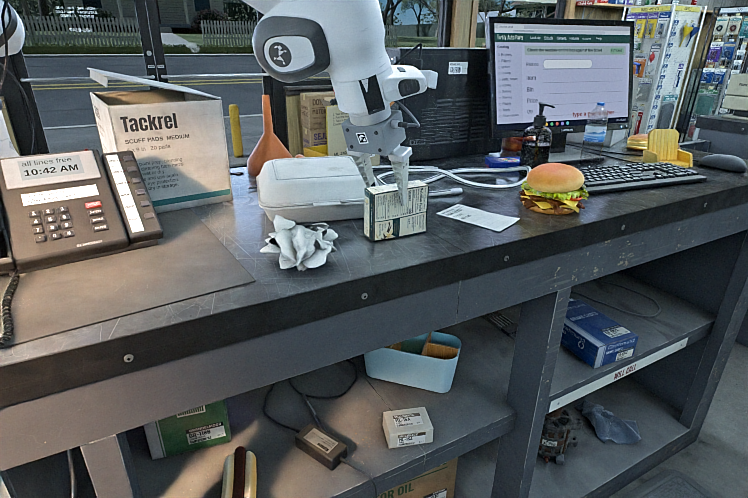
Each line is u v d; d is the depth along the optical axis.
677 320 1.487
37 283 0.644
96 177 0.765
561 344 1.363
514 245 0.807
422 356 1.124
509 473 1.187
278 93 4.374
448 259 0.743
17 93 3.460
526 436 1.101
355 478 0.939
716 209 1.112
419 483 1.257
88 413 0.555
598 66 1.344
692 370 1.628
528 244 0.824
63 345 0.519
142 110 0.842
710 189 1.100
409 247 0.775
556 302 0.944
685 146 2.111
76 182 0.748
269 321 0.624
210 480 0.932
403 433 1.000
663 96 5.270
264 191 0.845
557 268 0.901
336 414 1.100
